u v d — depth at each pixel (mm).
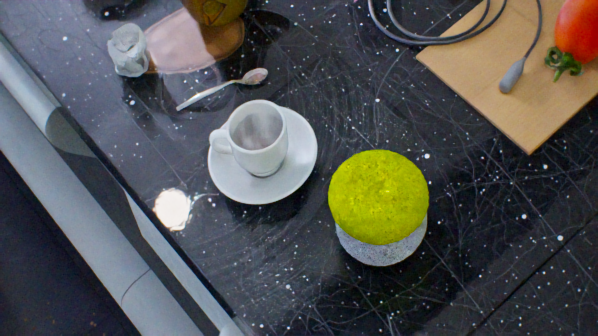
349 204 1003
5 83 1328
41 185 1914
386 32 1206
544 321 993
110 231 1831
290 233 1081
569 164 1083
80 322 2155
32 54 1262
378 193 1010
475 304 1012
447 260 1041
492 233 1051
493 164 1095
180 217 1109
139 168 1150
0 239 2292
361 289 1036
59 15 1292
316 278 1049
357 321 1018
